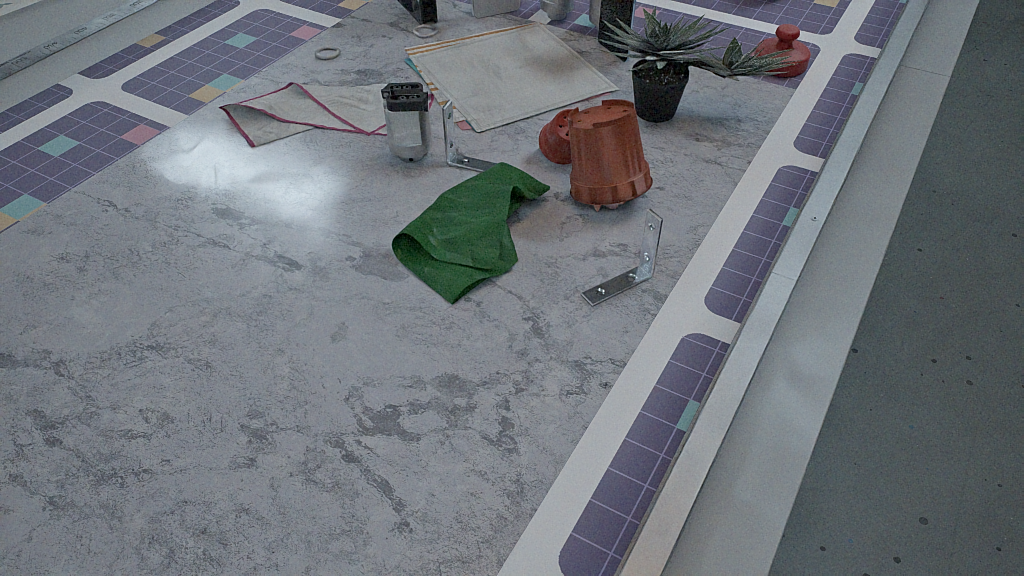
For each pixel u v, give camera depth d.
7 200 0.868
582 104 1.006
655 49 0.942
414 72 1.062
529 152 0.931
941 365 1.844
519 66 1.065
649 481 0.618
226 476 0.621
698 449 0.623
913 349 1.878
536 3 1.211
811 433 0.651
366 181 0.891
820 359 0.707
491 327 0.733
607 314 0.745
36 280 0.778
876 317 1.952
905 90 1.030
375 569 0.567
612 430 0.652
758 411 0.666
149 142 0.945
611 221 0.842
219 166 0.911
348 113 0.984
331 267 0.791
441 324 0.736
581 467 0.627
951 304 1.984
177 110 0.996
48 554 0.576
